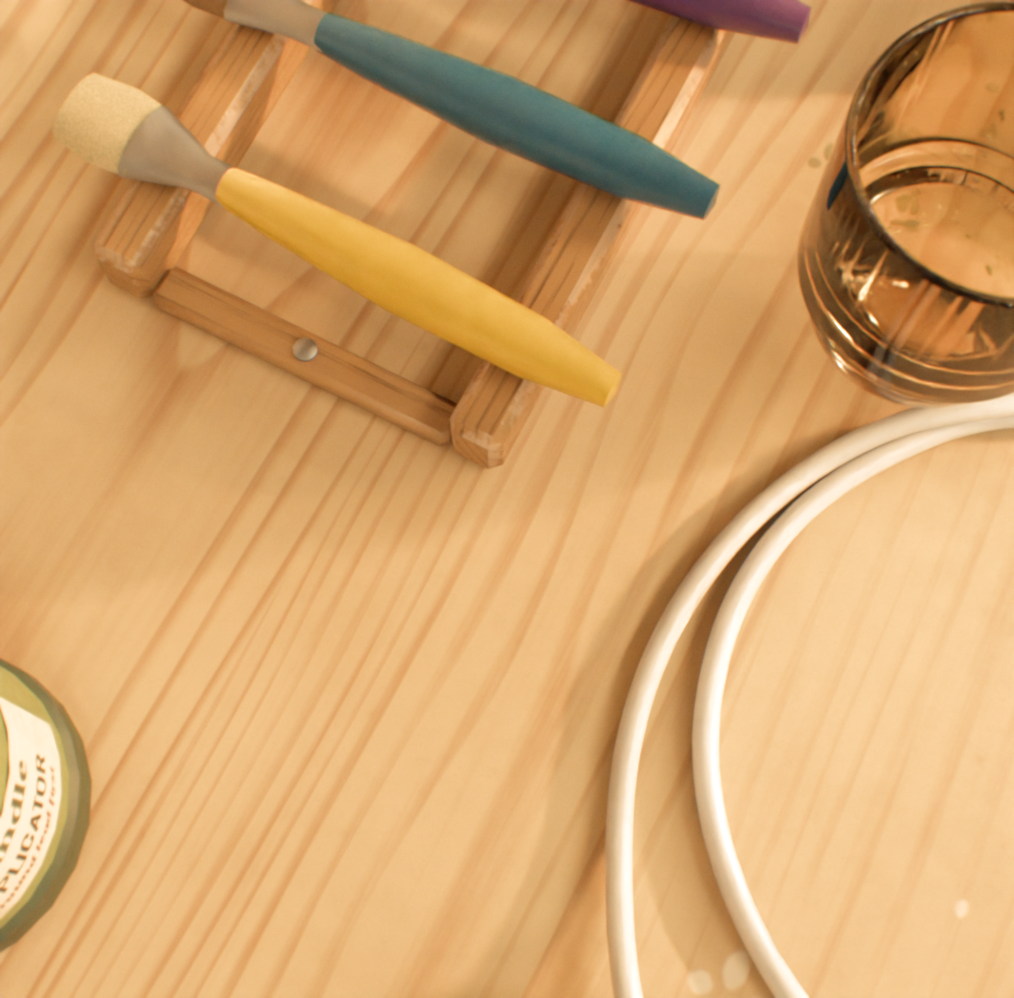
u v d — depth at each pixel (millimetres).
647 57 454
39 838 356
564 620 403
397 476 415
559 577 407
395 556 408
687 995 375
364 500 413
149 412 421
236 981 376
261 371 424
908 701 397
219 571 407
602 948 378
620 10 459
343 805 389
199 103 424
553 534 410
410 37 456
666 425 420
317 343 418
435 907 381
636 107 424
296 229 398
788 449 418
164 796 390
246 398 422
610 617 403
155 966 377
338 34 417
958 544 409
